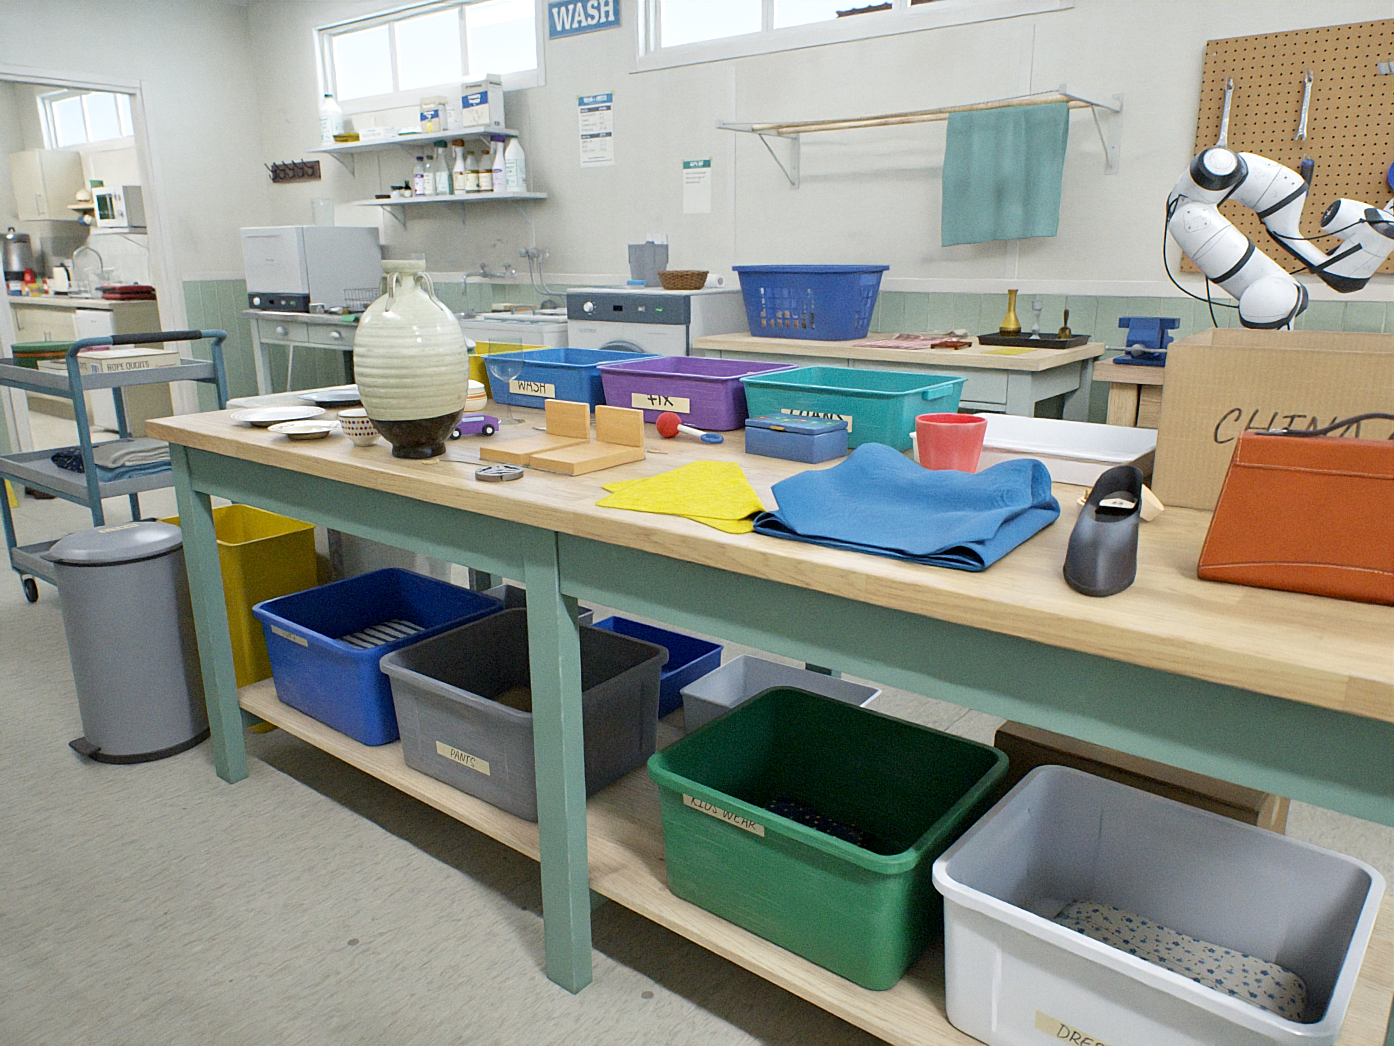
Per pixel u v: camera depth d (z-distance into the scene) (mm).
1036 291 3458
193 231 5940
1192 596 1042
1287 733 929
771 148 3988
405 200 5104
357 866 2066
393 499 1736
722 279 4009
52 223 8296
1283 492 1038
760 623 1289
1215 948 1395
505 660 2275
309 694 2247
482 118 4721
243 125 6069
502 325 4233
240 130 6060
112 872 2052
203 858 2097
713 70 4078
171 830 2200
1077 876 1574
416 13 5191
